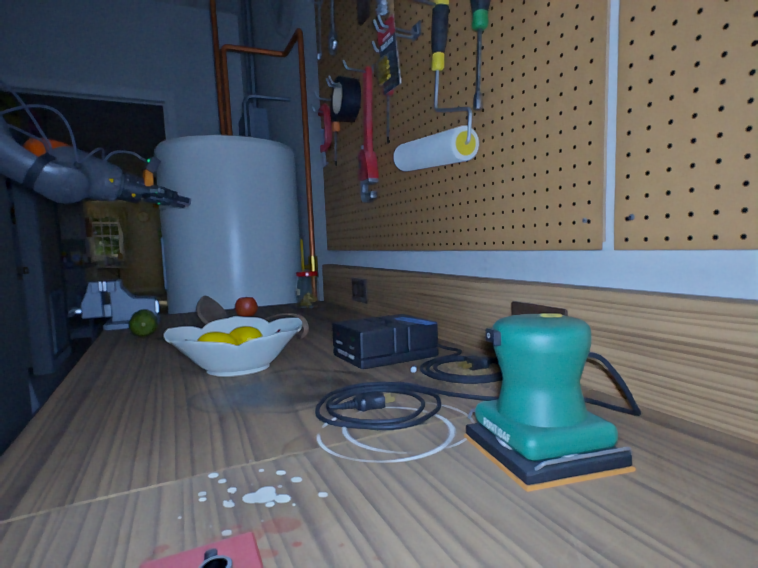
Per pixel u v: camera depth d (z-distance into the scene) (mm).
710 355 490
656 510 352
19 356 2688
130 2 2898
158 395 669
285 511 365
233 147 1705
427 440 482
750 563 297
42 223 4622
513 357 414
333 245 1628
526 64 724
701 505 357
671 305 523
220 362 726
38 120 4865
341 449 469
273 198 1804
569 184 664
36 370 4437
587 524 337
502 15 766
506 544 317
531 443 389
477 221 864
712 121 492
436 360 780
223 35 3115
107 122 5637
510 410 425
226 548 312
